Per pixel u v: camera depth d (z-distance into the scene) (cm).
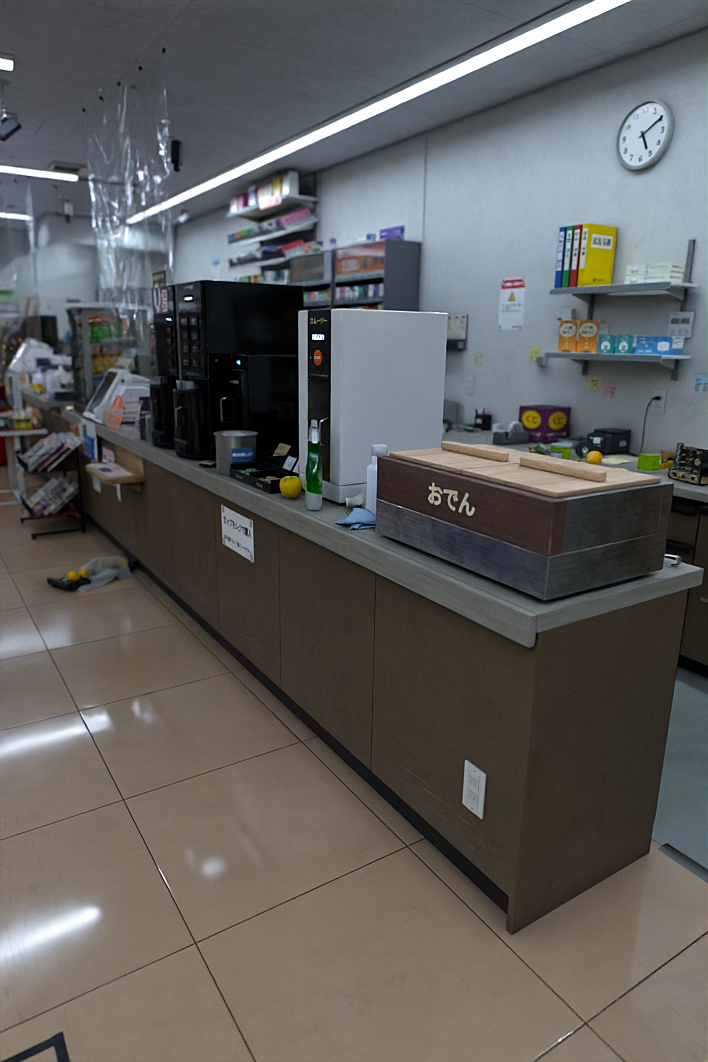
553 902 168.8
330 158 541.8
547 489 144.2
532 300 409.5
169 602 362.1
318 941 159.8
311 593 224.9
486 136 423.3
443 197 461.7
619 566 155.7
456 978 151.1
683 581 167.6
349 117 432.9
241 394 288.9
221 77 376.4
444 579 161.8
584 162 368.2
